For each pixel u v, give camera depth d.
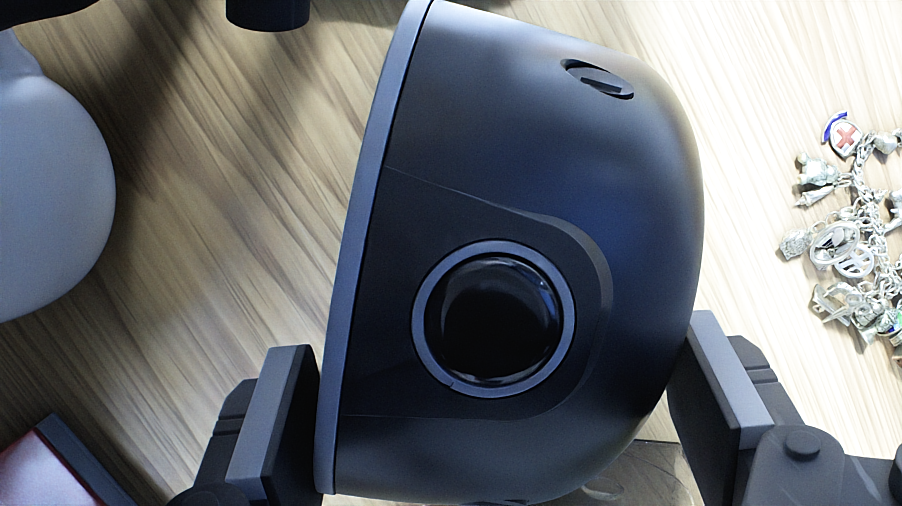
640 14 0.235
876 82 0.264
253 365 0.239
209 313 0.229
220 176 0.216
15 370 0.215
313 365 0.129
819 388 0.303
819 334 0.294
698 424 0.129
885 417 0.317
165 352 0.228
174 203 0.214
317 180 0.225
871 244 0.287
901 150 0.277
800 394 0.302
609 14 0.232
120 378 0.227
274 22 0.096
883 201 0.282
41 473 0.212
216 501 0.089
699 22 0.240
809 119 0.263
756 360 0.134
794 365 0.296
